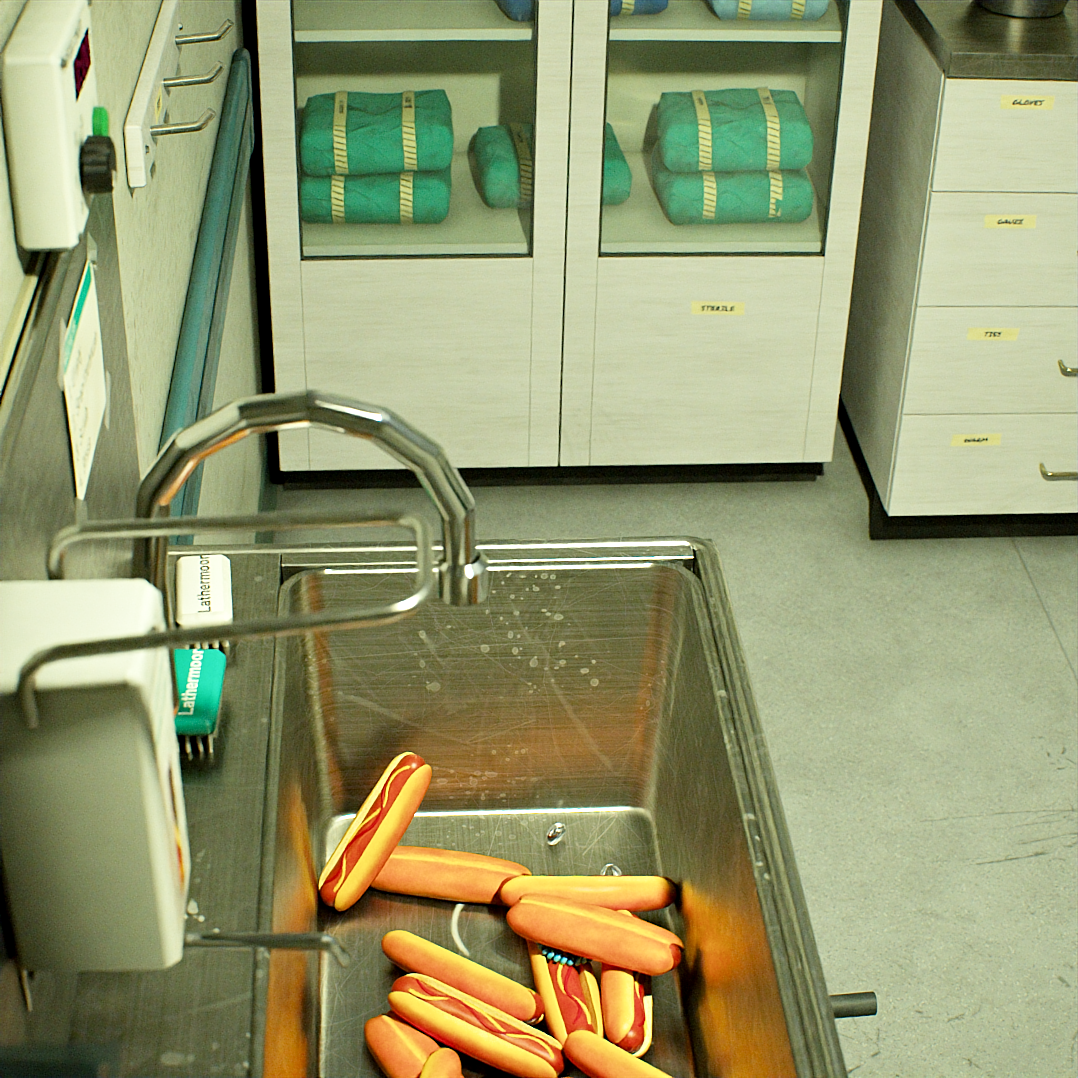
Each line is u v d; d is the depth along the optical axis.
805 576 3.270
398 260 3.114
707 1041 1.487
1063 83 2.834
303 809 1.584
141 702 0.943
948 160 2.893
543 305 3.175
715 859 1.482
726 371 3.266
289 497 3.433
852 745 2.908
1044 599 3.230
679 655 1.668
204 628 0.912
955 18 2.894
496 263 3.127
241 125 2.701
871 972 2.524
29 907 1.006
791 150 3.060
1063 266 3.004
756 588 3.238
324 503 3.420
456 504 1.166
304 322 3.161
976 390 3.119
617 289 3.168
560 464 3.345
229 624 0.913
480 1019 1.512
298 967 1.447
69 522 1.264
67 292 1.267
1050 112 2.859
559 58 2.943
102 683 0.933
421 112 2.983
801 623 3.160
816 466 3.500
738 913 1.390
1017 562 3.319
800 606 3.199
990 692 3.020
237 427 1.126
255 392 3.207
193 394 2.040
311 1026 1.511
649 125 3.021
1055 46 2.809
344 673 1.686
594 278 3.154
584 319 3.194
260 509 3.221
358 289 3.136
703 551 1.667
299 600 1.630
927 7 2.932
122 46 1.680
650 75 2.975
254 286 3.215
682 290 3.177
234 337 2.815
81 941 1.022
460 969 1.552
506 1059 1.495
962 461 3.193
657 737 1.731
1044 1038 2.430
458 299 3.158
